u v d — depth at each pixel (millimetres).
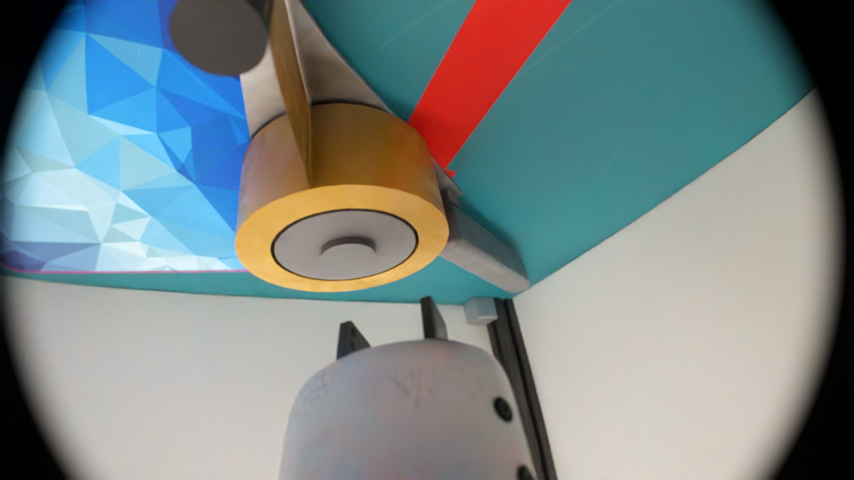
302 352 356
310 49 145
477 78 178
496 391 99
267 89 157
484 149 223
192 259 278
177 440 274
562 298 399
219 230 251
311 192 146
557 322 402
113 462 245
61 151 167
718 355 252
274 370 336
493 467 81
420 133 204
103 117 157
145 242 249
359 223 171
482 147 221
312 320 376
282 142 161
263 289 351
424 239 196
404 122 184
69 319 278
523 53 168
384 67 166
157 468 258
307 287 222
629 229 335
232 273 315
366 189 150
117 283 303
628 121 217
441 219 181
